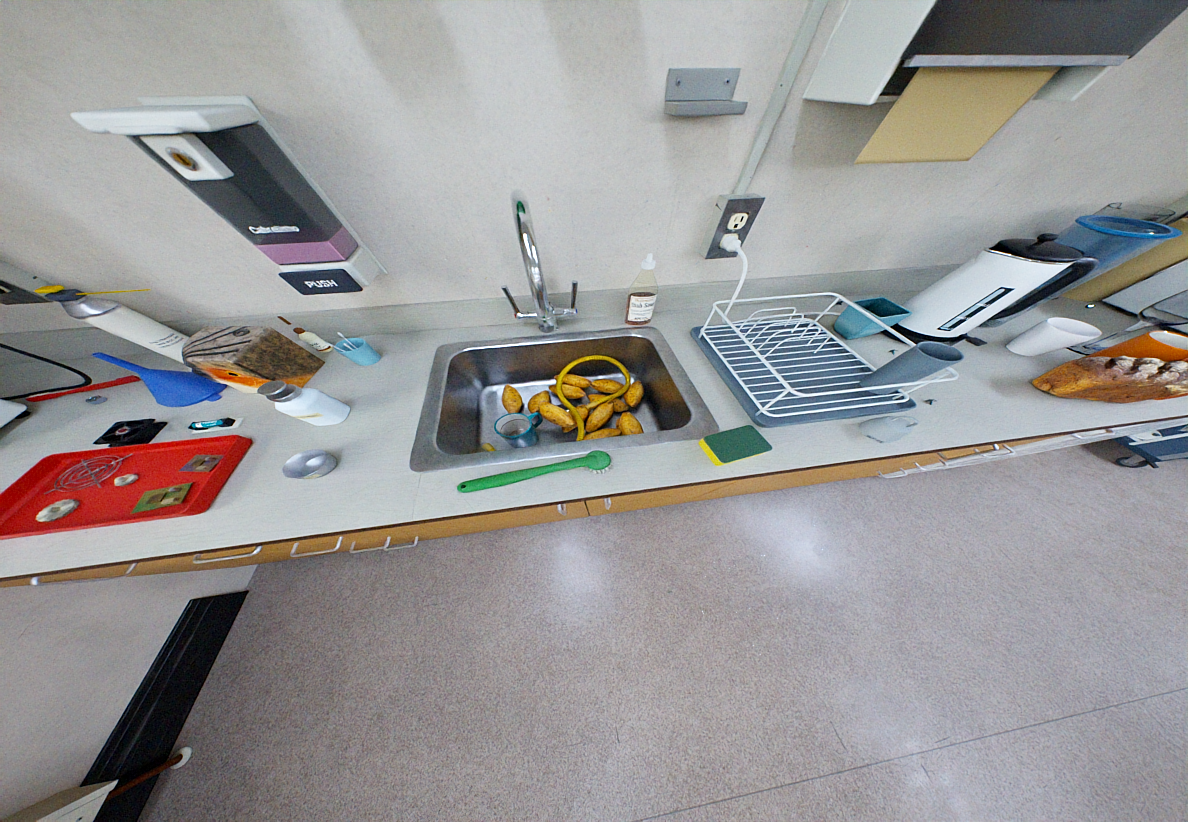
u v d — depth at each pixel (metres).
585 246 0.547
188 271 0.489
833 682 0.881
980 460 1.089
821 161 0.467
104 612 0.745
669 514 1.216
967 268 0.521
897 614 0.991
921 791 0.748
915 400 0.526
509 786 0.755
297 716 0.838
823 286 0.719
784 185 0.494
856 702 0.853
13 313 0.514
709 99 0.377
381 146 0.378
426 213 0.458
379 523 0.385
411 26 0.297
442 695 0.865
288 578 1.066
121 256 0.454
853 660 0.914
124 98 0.313
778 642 0.943
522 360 0.688
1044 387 0.530
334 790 0.751
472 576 1.069
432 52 0.314
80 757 0.673
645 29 0.319
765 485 0.908
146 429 0.470
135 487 0.417
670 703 0.853
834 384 0.518
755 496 1.266
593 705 0.851
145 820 0.722
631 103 0.373
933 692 0.866
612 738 0.808
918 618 0.983
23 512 0.393
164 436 0.478
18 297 0.458
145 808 0.734
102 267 0.465
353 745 0.801
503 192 0.446
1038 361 0.595
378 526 0.383
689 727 0.822
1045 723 0.825
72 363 0.599
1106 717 0.832
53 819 0.577
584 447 0.459
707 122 0.401
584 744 0.801
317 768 0.775
